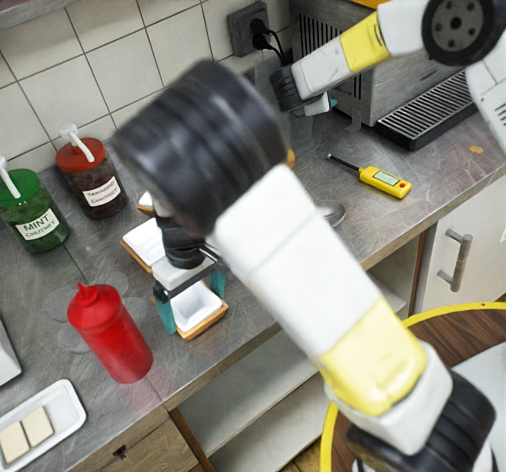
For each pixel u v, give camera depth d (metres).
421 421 0.465
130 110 1.219
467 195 1.067
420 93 1.249
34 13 0.779
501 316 0.843
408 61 1.153
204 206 0.336
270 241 0.371
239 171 0.340
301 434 1.534
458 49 0.620
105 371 0.886
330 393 0.499
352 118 1.250
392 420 0.447
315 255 0.390
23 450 0.800
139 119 0.339
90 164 1.051
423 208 1.033
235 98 0.331
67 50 1.062
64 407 0.848
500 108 0.614
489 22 0.584
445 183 1.072
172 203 0.330
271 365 1.305
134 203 1.188
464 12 0.601
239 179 0.343
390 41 0.700
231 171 0.336
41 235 1.077
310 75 0.840
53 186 1.208
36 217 1.048
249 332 0.893
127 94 1.192
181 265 0.773
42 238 1.085
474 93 0.633
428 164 1.121
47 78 1.070
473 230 1.273
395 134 1.163
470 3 0.592
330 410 0.778
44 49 1.036
